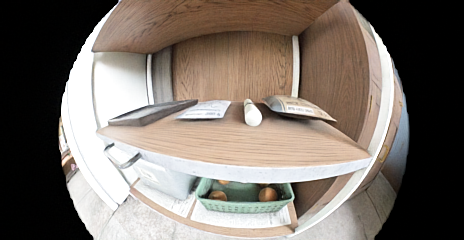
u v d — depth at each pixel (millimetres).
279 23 205
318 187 246
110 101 227
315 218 151
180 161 79
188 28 241
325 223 230
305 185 331
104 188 161
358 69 77
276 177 74
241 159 79
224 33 357
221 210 299
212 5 130
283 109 151
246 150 91
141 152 87
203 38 374
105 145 217
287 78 428
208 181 390
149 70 400
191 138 111
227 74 461
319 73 249
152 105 404
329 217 249
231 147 96
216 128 140
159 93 505
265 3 113
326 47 160
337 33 80
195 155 83
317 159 73
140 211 282
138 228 190
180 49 405
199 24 229
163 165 87
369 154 57
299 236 228
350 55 82
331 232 167
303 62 339
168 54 385
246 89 485
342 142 98
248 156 83
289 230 219
